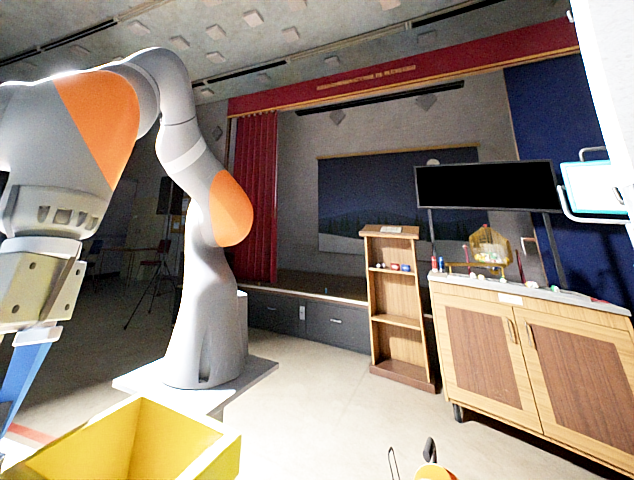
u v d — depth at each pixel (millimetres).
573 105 3388
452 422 2303
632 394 2017
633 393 2018
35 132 377
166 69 772
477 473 1875
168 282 7569
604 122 740
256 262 4437
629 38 728
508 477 1903
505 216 4951
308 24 5402
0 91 394
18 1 5418
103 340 3582
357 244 5853
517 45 3462
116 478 313
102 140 406
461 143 5445
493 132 5273
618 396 2033
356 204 6035
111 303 5380
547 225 2810
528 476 1950
